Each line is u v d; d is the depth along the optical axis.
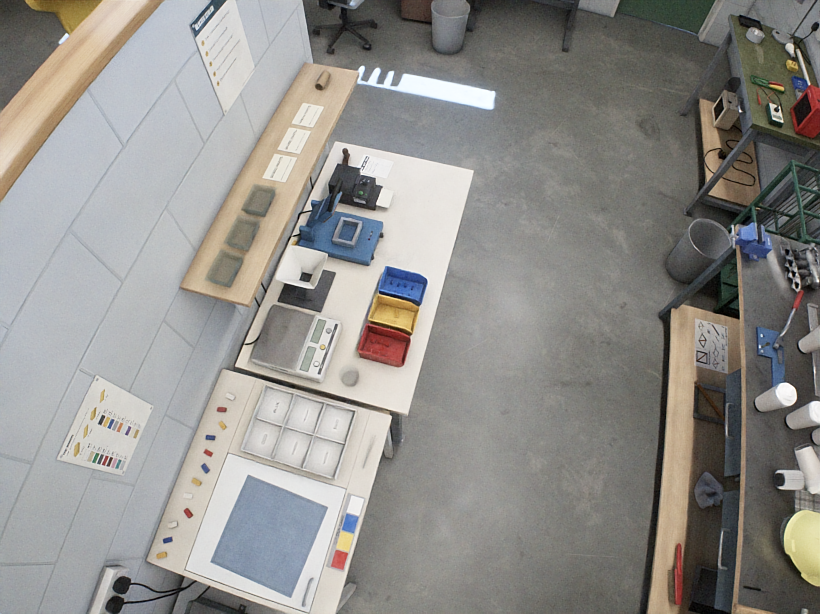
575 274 2.947
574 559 2.261
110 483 1.189
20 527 0.885
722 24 3.862
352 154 2.166
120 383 1.158
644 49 3.959
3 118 0.747
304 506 1.532
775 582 1.421
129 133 0.977
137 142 1.010
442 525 2.322
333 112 1.624
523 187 3.224
